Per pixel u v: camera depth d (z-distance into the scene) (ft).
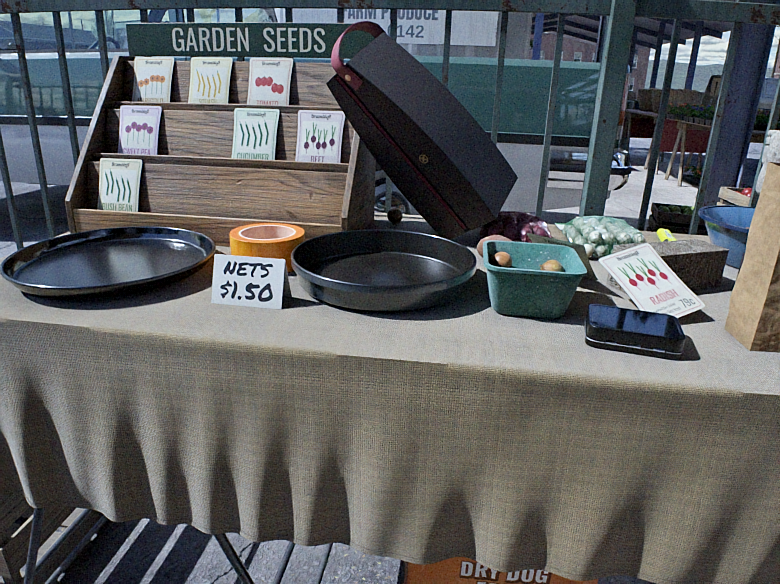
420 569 2.767
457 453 1.839
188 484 2.065
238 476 2.005
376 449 1.866
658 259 2.261
